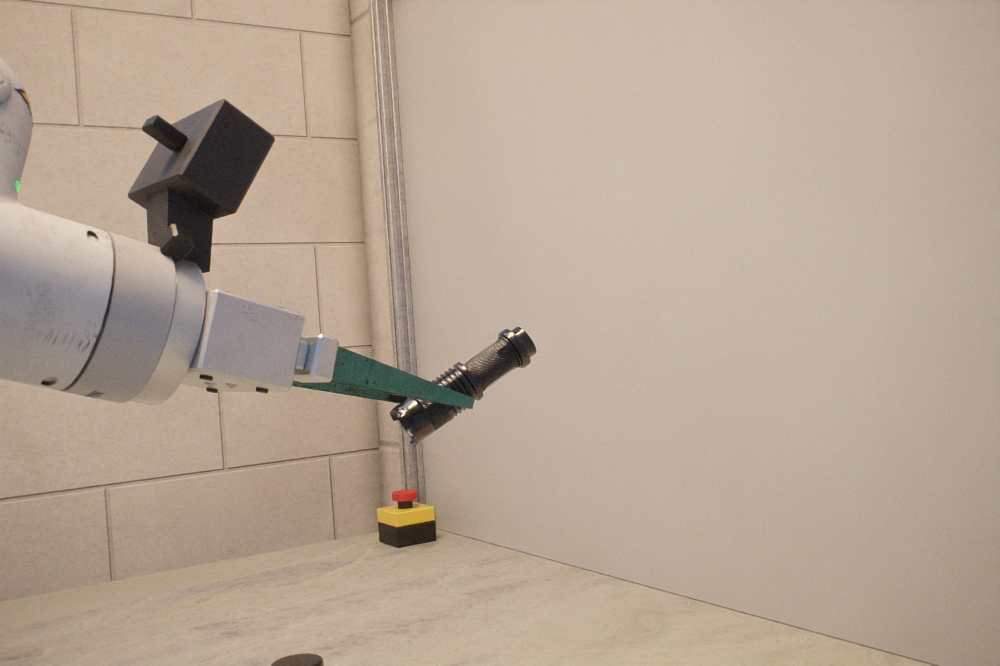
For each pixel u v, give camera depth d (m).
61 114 1.643
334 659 1.022
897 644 0.922
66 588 1.623
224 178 0.466
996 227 0.818
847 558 0.964
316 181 1.881
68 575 1.626
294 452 1.840
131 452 1.685
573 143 1.288
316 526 1.858
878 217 0.911
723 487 1.098
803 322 0.991
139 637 1.148
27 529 1.595
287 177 1.850
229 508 1.772
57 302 0.411
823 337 0.972
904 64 0.880
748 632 1.017
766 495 1.046
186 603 1.288
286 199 1.848
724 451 1.094
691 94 1.103
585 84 1.260
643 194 1.180
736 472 1.080
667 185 1.144
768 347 1.031
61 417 1.628
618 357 1.237
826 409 0.974
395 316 1.680
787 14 0.985
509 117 1.409
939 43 0.850
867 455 0.937
